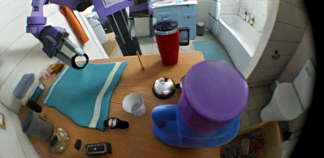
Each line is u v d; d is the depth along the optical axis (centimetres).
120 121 27.2
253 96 75.2
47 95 52.6
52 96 50.6
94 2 59.2
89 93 44.4
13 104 46.3
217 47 156.8
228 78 5.9
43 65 85.8
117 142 26.3
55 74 71.1
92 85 47.9
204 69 7.3
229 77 5.9
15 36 52.1
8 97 42.7
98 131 30.3
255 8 86.1
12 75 50.1
